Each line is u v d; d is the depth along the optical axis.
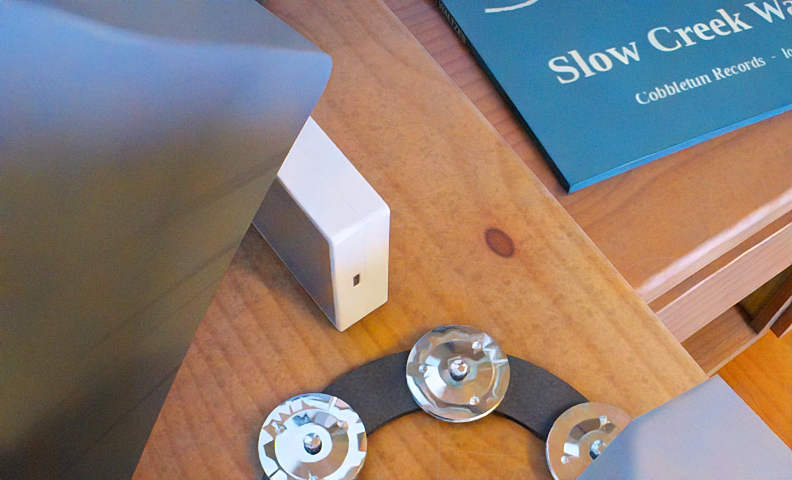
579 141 0.463
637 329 0.383
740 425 0.052
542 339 0.367
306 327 0.337
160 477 0.299
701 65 0.511
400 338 0.348
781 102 0.520
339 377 0.334
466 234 0.374
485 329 0.361
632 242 0.458
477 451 0.341
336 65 0.385
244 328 0.329
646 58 0.500
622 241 0.457
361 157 0.372
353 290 0.318
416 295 0.357
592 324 0.377
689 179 0.485
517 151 0.457
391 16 0.405
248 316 0.331
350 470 0.316
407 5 0.472
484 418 0.347
